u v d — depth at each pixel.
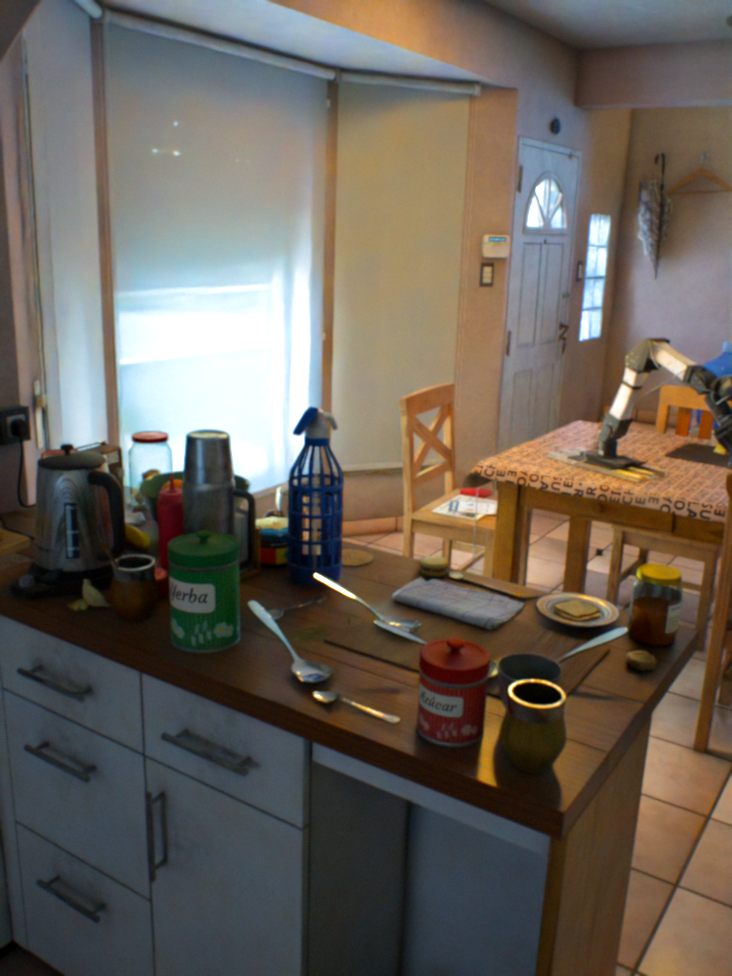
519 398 5.115
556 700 1.121
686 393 3.771
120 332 3.299
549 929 1.107
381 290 4.418
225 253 3.686
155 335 3.446
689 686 3.267
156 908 1.560
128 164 3.192
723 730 2.976
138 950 1.621
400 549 4.589
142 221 3.292
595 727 1.217
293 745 1.285
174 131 3.342
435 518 3.634
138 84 3.164
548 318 5.266
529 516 3.878
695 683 3.290
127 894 1.601
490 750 1.156
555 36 4.668
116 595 1.474
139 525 1.975
